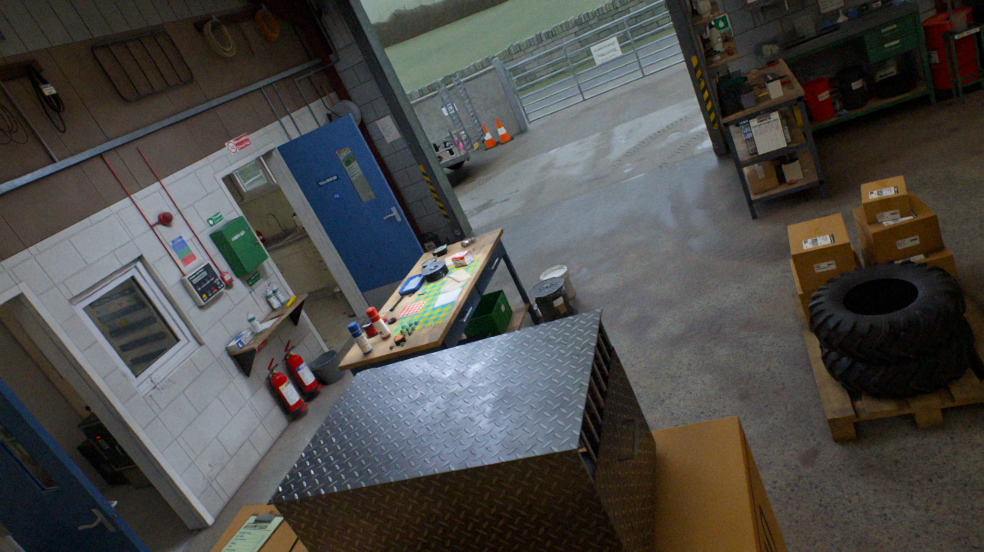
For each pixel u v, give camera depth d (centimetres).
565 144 1057.4
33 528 354.9
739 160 519.5
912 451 282.5
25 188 428.0
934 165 489.5
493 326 493.5
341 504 162.9
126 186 495.9
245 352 537.7
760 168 532.3
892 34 566.3
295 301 592.2
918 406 285.7
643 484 175.3
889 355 282.2
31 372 599.8
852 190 510.1
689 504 177.1
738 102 521.9
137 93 528.0
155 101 542.1
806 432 317.1
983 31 569.3
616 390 177.0
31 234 423.5
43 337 424.0
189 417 490.9
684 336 433.5
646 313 480.7
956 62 547.9
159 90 543.3
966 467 265.2
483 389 172.3
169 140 544.2
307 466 176.6
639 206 675.7
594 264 596.8
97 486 624.9
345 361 410.0
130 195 495.5
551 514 147.2
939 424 287.3
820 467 295.7
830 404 307.1
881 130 584.3
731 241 522.1
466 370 185.7
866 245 354.5
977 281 358.7
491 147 1298.4
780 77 534.4
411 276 490.6
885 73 622.7
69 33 487.2
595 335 171.9
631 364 431.4
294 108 707.7
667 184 696.9
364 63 766.0
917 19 556.6
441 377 188.5
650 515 173.1
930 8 604.3
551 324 188.0
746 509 167.8
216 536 465.6
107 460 578.9
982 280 357.7
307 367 595.3
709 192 628.8
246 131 630.5
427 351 389.9
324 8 720.1
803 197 535.4
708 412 359.2
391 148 810.0
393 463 159.7
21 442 315.5
